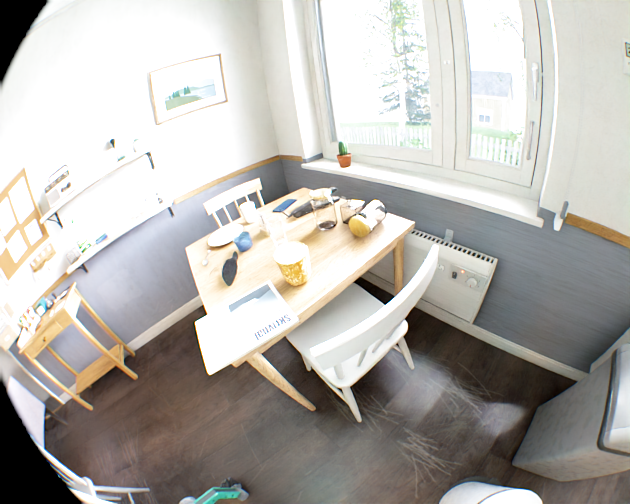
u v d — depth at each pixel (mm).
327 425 799
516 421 644
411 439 707
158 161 1001
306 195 1245
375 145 1222
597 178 431
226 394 899
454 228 942
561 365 742
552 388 710
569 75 353
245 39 1084
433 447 653
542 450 352
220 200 1172
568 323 673
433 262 533
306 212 1033
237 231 950
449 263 930
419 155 1060
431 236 1006
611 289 482
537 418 573
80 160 525
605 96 296
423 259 1030
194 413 746
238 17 944
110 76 490
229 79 1158
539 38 416
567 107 412
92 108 479
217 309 569
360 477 562
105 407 472
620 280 444
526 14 385
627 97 236
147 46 593
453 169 966
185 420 688
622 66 196
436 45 698
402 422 789
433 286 1065
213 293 628
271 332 492
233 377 1002
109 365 663
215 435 666
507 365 924
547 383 747
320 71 1189
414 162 1105
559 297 681
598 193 445
